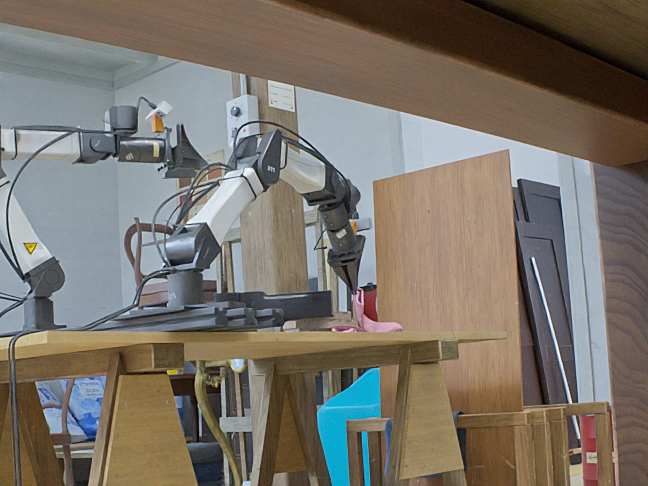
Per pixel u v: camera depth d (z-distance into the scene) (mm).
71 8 245
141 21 257
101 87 7257
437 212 2833
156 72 7009
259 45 282
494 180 2701
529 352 6432
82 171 7097
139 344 1725
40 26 255
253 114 2918
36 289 2078
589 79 364
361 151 5648
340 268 2260
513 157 6890
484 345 2681
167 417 1785
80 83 7126
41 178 6855
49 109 6960
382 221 2977
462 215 2770
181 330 1721
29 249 2096
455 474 2354
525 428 2474
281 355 2572
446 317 2780
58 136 2154
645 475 455
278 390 2607
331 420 3439
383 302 2948
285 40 279
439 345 2245
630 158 453
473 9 313
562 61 350
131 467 1717
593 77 366
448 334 2273
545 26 350
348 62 301
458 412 2621
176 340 1731
